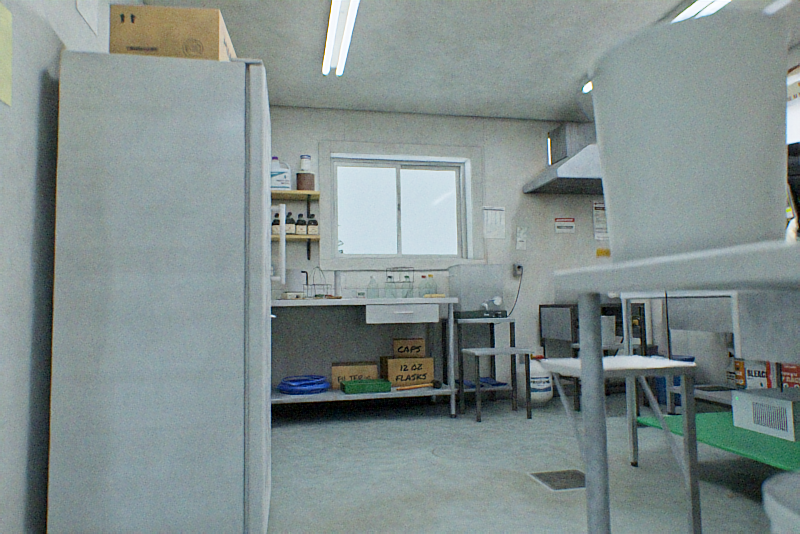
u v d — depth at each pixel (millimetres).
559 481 2445
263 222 1761
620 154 874
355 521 2025
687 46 794
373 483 2459
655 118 820
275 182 4159
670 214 809
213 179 1738
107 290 1652
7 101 1477
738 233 777
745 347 1050
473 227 4626
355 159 4639
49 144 1744
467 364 4542
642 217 841
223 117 1759
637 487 2344
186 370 1679
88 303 1639
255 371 1719
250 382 1715
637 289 824
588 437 940
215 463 1676
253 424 1706
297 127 4409
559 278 982
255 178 1765
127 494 1621
